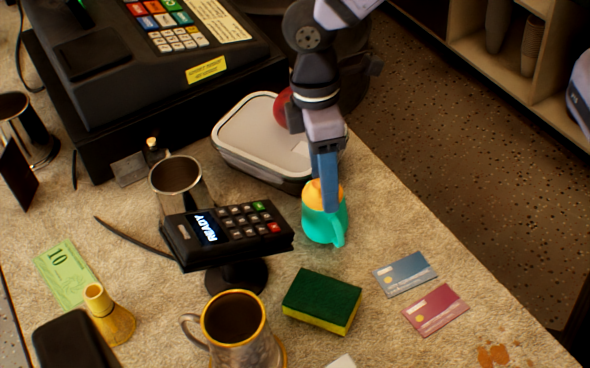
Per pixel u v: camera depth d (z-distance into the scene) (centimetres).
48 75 123.5
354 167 115.3
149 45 113.1
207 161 119.3
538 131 249.3
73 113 115.4
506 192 230.4
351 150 118.2
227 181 115.6
